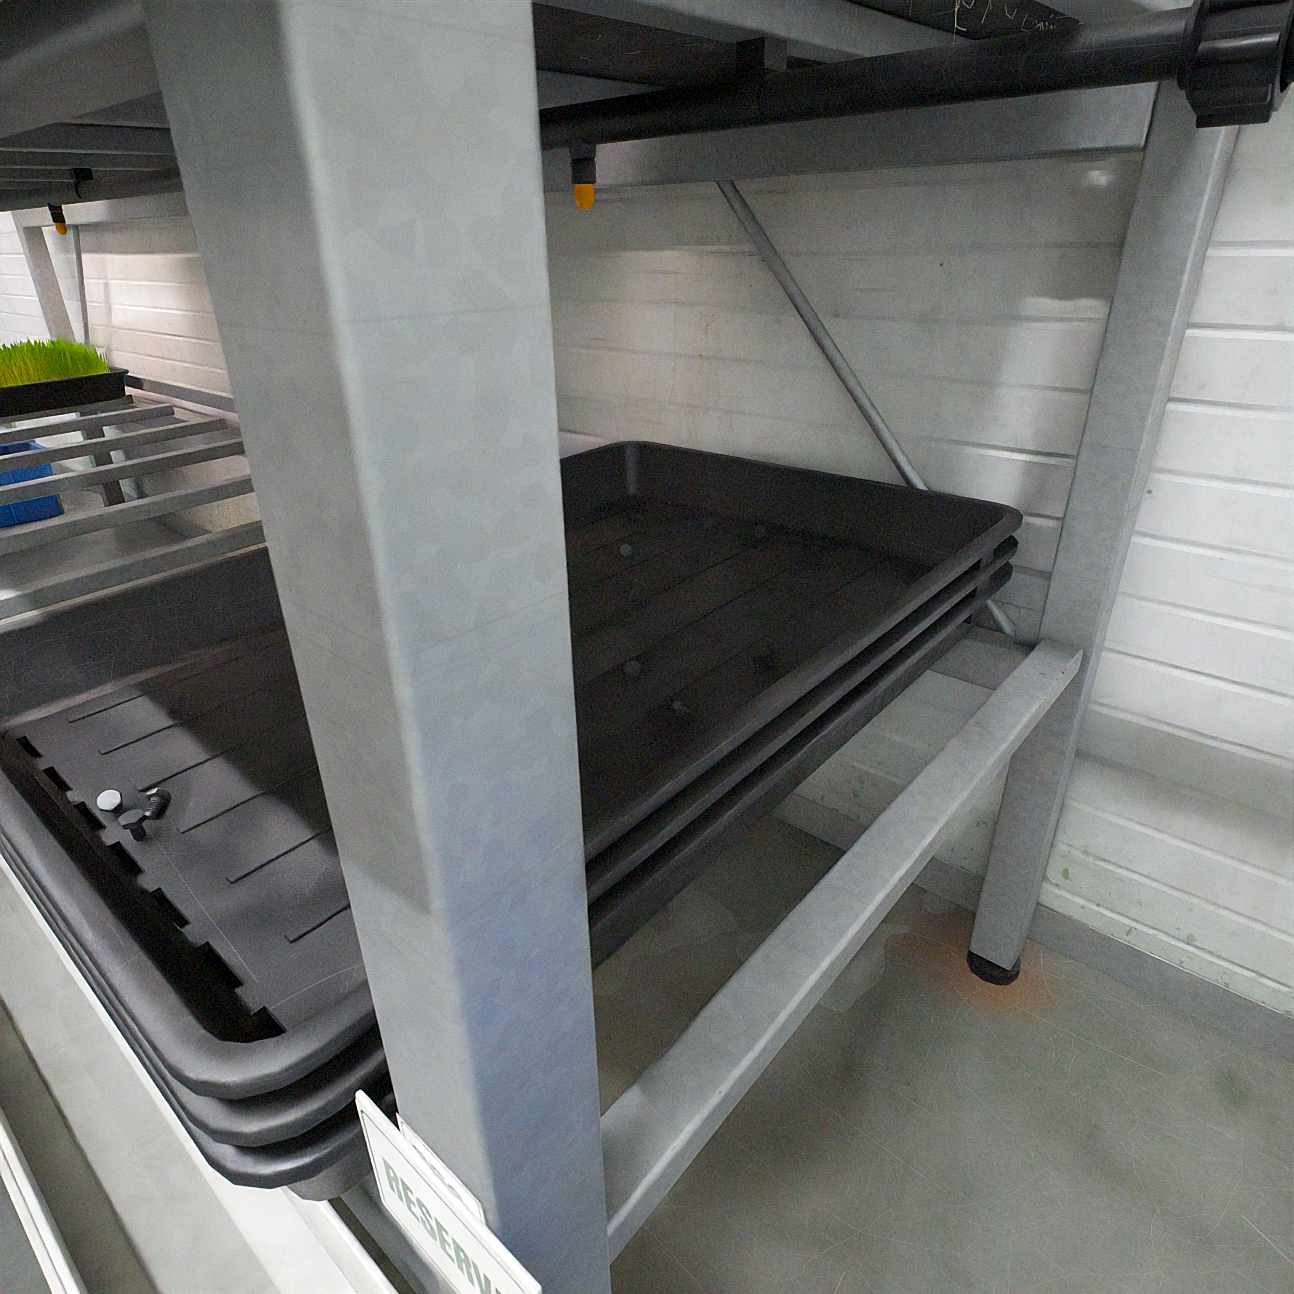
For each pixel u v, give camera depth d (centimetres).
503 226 12.3
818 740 41.8
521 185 12.4
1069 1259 56.0
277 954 31.6
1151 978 74.6
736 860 92.5
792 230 72.6
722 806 36.9
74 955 30.4
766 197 73.2
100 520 98.1
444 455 12.7
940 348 67.8
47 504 212.6
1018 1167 61.6
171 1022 23.0
